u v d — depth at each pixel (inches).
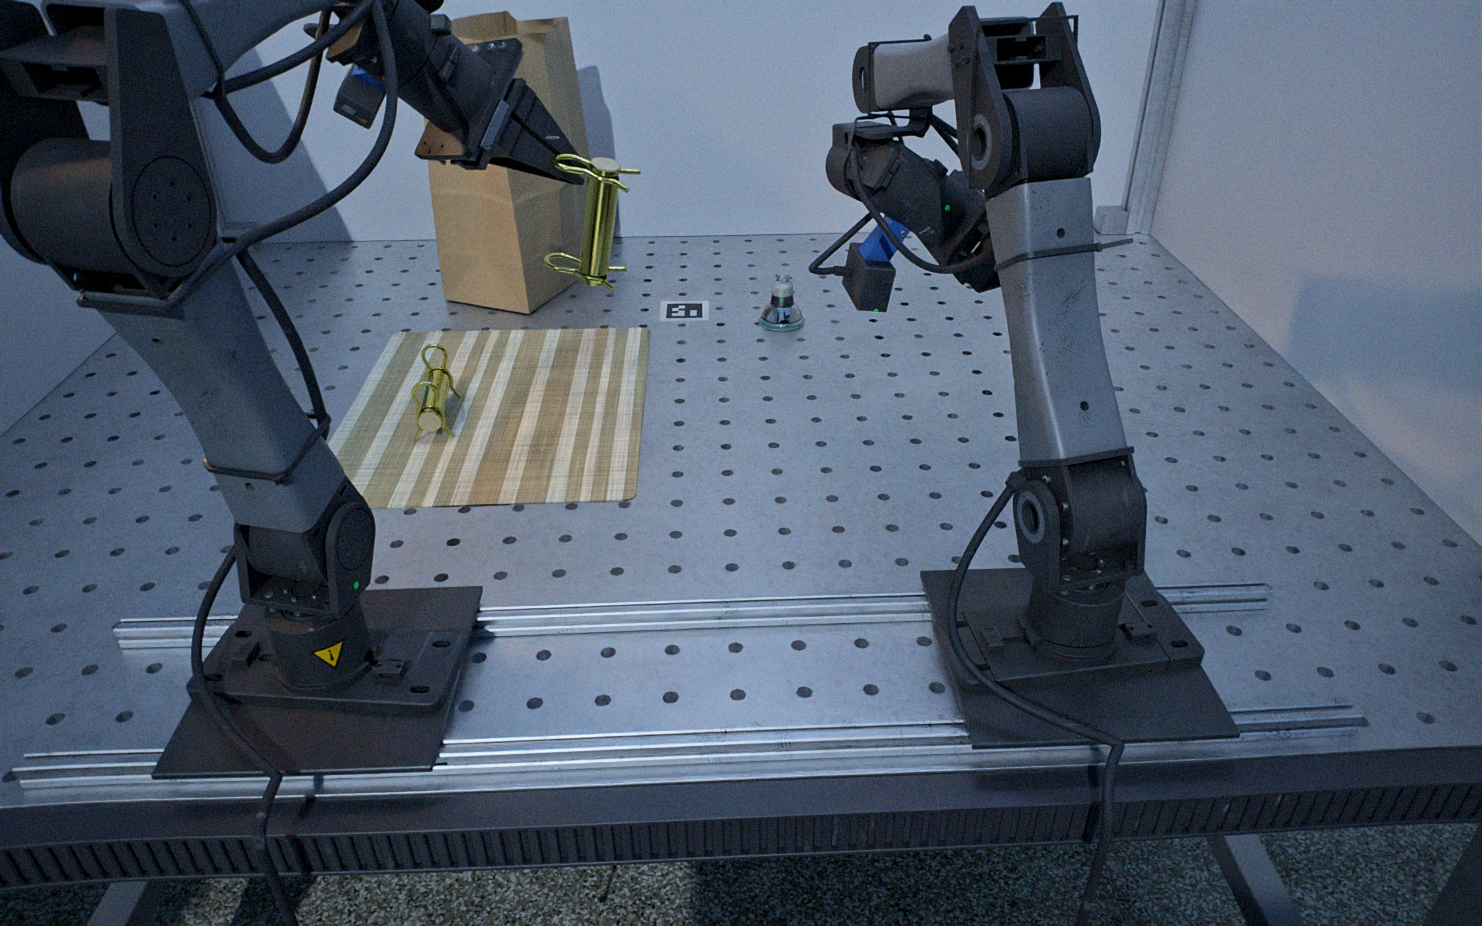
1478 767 28.06
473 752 27.47
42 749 27.48
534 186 51.58
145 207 19.23
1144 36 58.83
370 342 50.78
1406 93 39.62
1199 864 60.34
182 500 39.05
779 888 59.15
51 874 26.71
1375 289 41.92
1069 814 27.63
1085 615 28.45
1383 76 40.94
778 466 41.03
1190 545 36.55
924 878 59.70
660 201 62.49
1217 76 54.48
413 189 61.37
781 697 30.23
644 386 46.74
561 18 52.95
